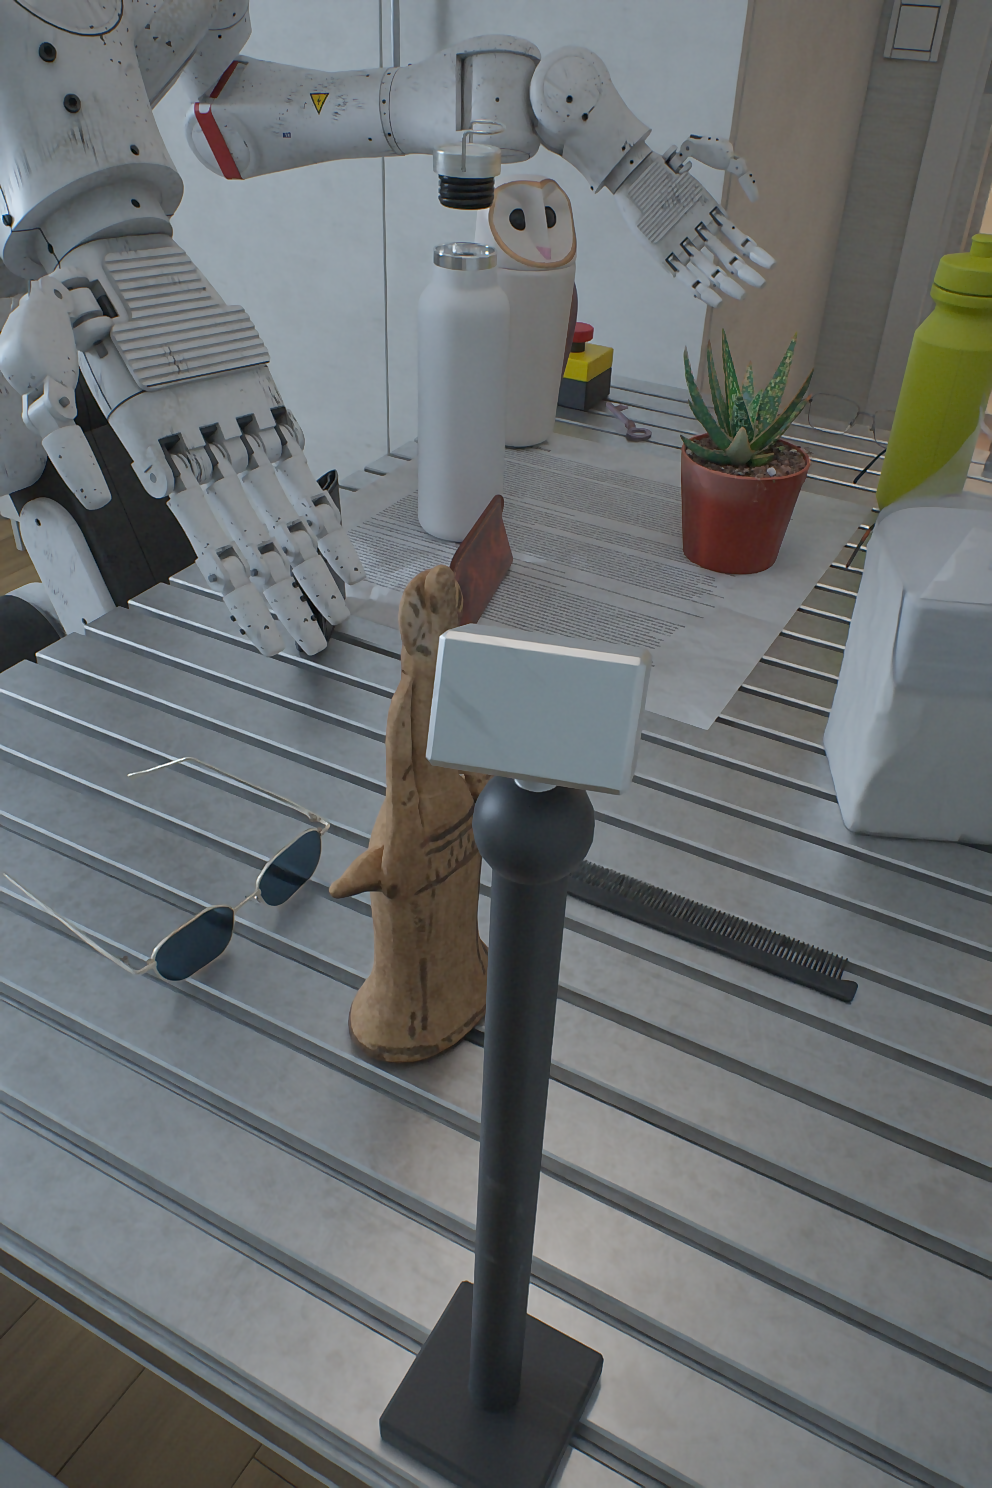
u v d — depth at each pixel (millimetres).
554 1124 515
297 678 807
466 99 1113
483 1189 334
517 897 263
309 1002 567
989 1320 449
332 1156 499
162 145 462
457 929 527
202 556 461
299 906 621
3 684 786
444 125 1117
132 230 463
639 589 936
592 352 1277
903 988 598
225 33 1116
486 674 231
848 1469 403
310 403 1873
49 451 402
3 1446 849
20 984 569
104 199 449
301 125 1173
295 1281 463
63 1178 483
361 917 616
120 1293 444
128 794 694
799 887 657
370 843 491
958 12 1659
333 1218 473
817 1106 540
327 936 604
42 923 620
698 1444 408
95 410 1053
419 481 978
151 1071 542
